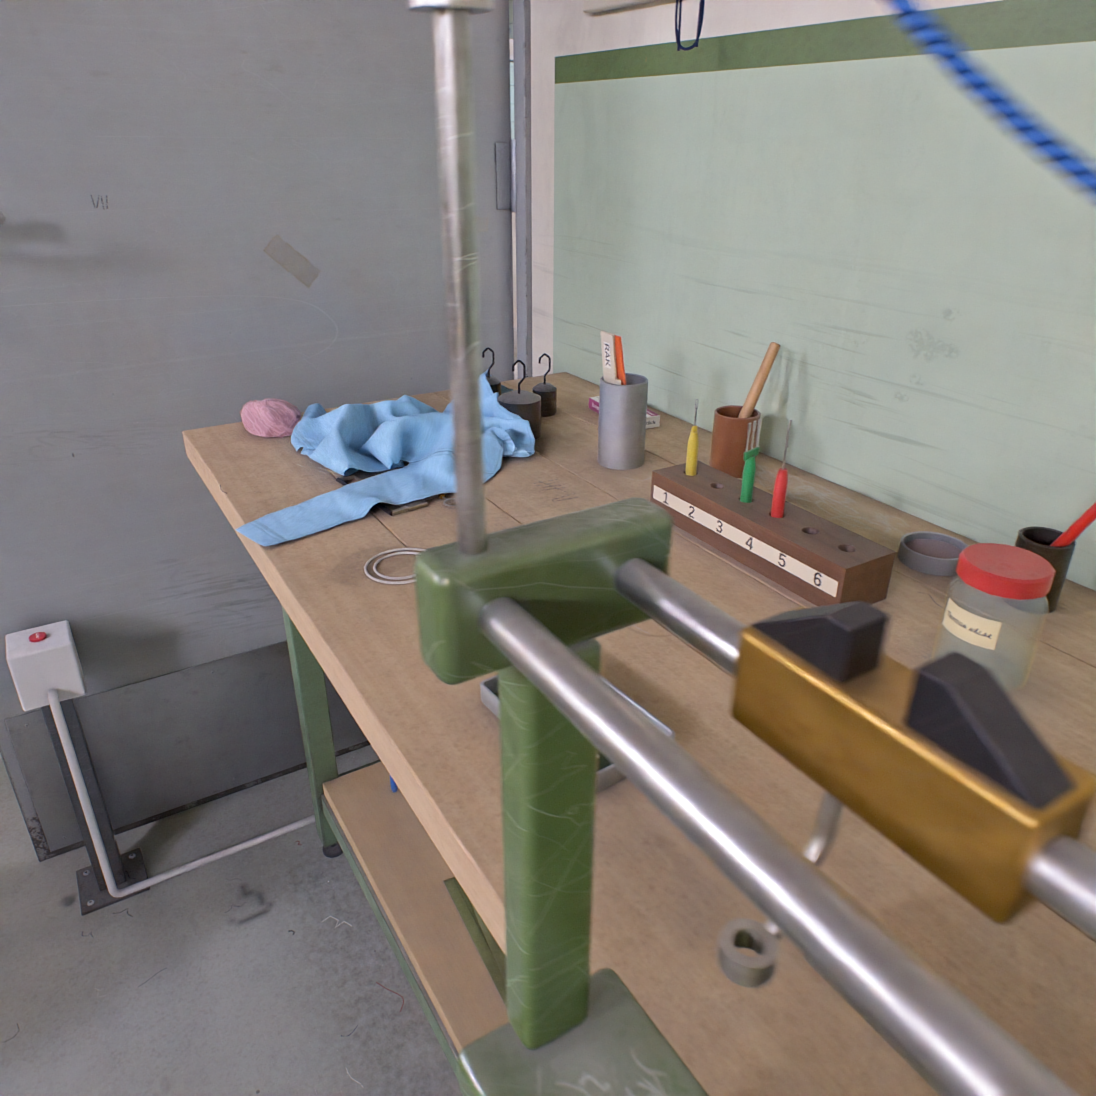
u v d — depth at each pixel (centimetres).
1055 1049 36.2
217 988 121.2
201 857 143.1
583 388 129.4
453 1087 108.8
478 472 17.3
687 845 46.5
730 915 42.4
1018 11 68.3
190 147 113.3
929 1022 9.6
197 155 114.0
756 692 16.0
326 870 140.7
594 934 41.3
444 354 144.2
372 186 127.5
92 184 109.1
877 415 88.8
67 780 125.7
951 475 82.9
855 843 46.7
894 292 83.8
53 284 111.0
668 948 40.7
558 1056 25.8
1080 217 67.8
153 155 111.4
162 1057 112.2
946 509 84.3
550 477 96.0
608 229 121.2
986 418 78.5
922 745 13.0
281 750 157.2
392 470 95.9
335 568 75.8
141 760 143.2
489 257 141.8
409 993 120.7
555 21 120.9
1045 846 11.9
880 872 44.9
